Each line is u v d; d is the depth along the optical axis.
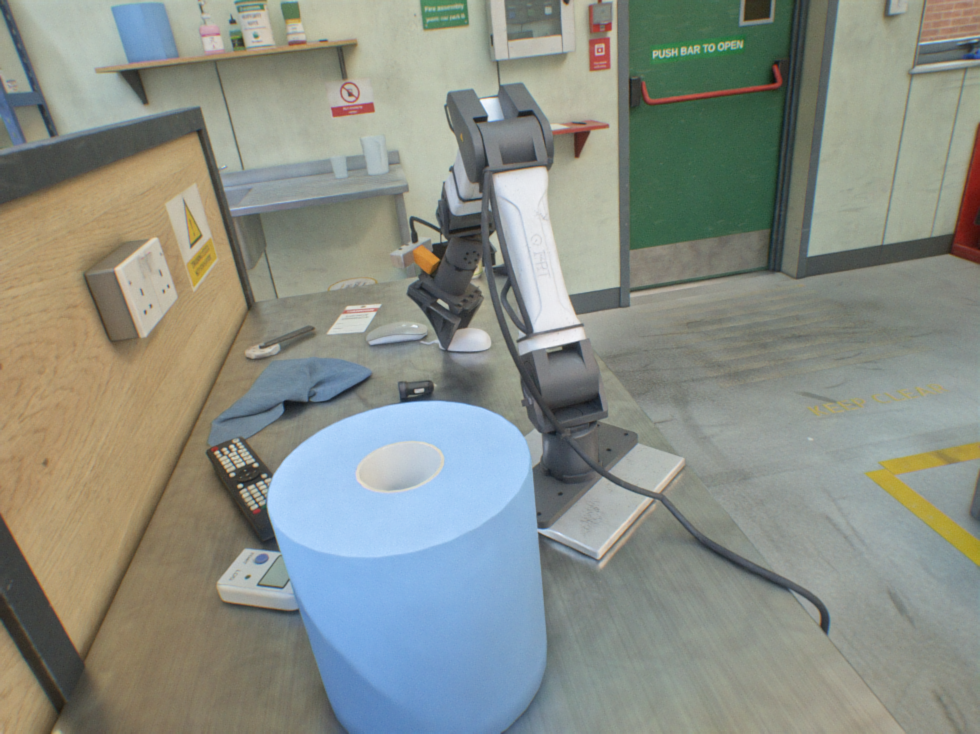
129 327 0.753
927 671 1.414
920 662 1.435
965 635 1.483
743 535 0.640
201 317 1.112
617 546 0.645
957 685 1.378
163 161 1.054
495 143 0.683
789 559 1.748
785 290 3.473
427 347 1.140
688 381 2.689
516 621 0.453
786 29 3.212
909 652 1.460
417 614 0.403
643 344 3.055
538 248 0.687
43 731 0.525
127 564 0.709
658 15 3.085
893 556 1.719
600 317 3.407
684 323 3.221
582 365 0.685
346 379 1.050
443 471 0.453
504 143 0.686
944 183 3.505
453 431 0.500
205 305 1.146
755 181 3.527
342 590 0.400
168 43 2.499
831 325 3.023
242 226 2.481
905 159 3.404
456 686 0.439
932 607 1.561
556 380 0.677
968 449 2.089
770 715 0.472
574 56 2.915
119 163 0.874
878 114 3.275
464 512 0.410
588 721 0.482
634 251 3.581
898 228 3.575
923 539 1.762
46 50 2.574
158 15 2.449
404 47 2.784
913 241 3.632
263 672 0.553
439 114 2.923
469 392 0.972
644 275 3.654
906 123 3.319
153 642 0.596
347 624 0.415
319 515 0.423
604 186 3.194
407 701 0.438
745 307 3.323
